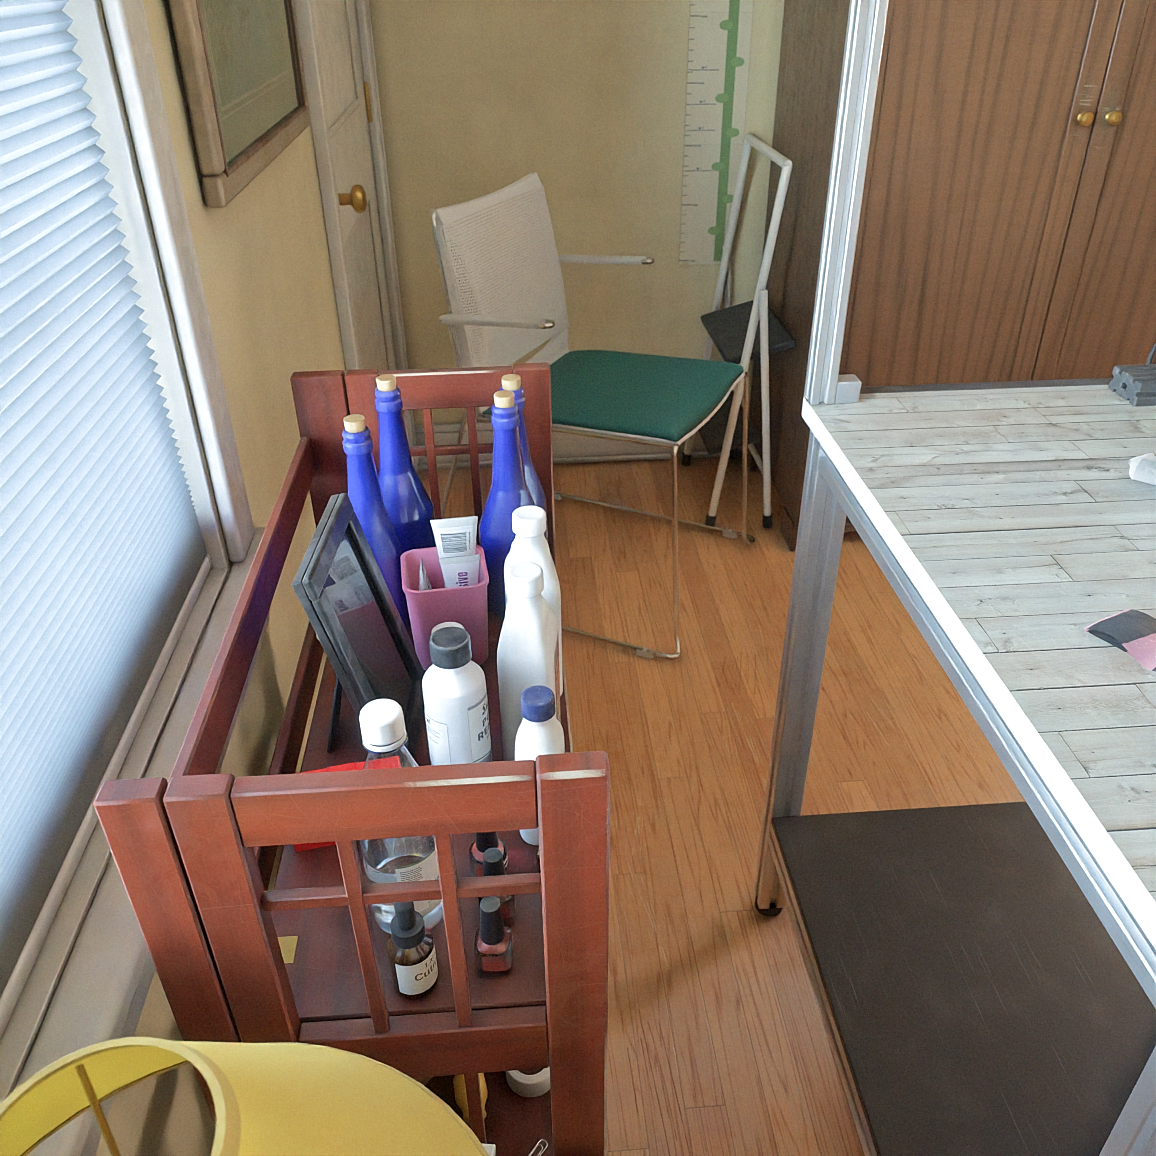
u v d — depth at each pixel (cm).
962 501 97.8
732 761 196.2
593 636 229.2
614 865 174.3
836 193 105.8
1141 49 205.6
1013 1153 109.0
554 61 253.0
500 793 56.9
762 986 153.6
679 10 248.9
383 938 75.6
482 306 213.3
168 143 91.1
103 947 67.5
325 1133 38.0
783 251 258.5
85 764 75.4
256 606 86.7
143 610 89.1
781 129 254.6
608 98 258.5
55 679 71.5
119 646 83.0
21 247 70.4
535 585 82.5
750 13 250.3
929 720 205.9
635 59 254.1
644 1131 134.9
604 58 253.5
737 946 159.8
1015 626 79.8
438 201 269.0
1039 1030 121.4
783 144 253.5
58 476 74.5
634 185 270.6
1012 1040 120.3
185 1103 88.2
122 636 84.1
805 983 153.9
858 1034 121.3
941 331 235.4
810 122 230.7
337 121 202.2
